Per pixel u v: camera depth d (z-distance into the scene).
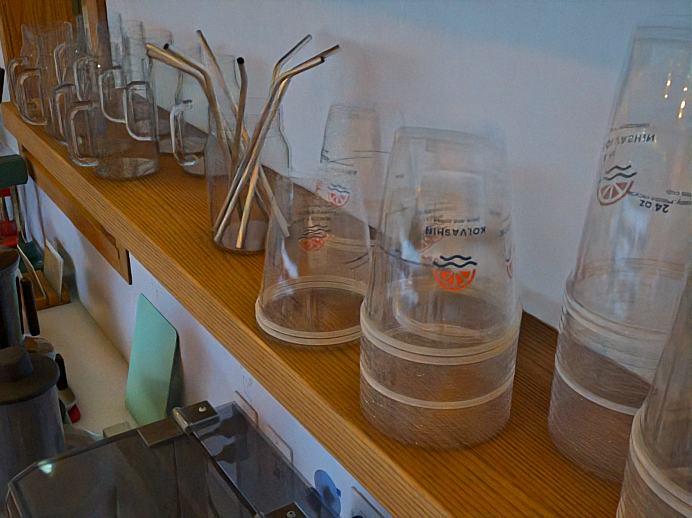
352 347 0.604
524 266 0.646
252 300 0.671
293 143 0.922
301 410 0.576
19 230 2.126
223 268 0.726
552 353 0.598
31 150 1.149
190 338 1.343
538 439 0.505
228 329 0.660
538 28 0.579
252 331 0.625
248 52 0.965
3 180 2.041
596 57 0.542
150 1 1.191
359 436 0.511
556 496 0.458
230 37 0.996
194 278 0.708
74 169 0.974
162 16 1.165
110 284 1.702
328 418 0.542
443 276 0.454
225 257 0.748
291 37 0.873
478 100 0.648
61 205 1.899
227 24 0.995
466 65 0.651
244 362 0.647
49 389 0.941
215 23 1.023
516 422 0.521
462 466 0.481
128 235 0.839
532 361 0.588
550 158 0.597
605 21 0.530
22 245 2.137
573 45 0.556
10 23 2.010
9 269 1.122
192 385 1.390
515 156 0.627
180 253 0.755
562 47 0.565
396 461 0.485
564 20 0.558
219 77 0.746
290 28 0.870
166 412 1.562
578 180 0.579
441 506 0.451
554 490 0.463
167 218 0.833
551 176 0.600
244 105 0.698
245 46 0.968
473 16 0.632
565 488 0.464
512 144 0.627
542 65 0.584
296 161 0.925
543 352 0.599
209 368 1.297
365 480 0.517
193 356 1.351
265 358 0.609
